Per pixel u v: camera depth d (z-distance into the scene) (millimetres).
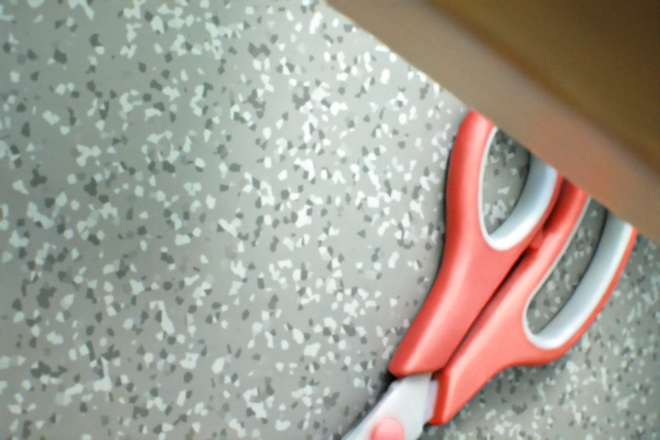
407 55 56
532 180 427
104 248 349
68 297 343
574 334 432
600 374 456
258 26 372
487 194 423
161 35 355
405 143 403
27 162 335
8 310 334
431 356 398
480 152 405
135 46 351
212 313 368
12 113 332
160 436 361
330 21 385
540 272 422
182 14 358
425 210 409
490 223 424
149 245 356
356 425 392
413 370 395
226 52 366
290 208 381
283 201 379
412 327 403
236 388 374
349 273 394
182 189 361
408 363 396
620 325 460
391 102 399
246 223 373
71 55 341
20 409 337
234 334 372
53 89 338
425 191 408
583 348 451
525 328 419
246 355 375
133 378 355
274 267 379
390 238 402
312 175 385
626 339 463
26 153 335
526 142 58
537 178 425
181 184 361
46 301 340
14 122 333
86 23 342
